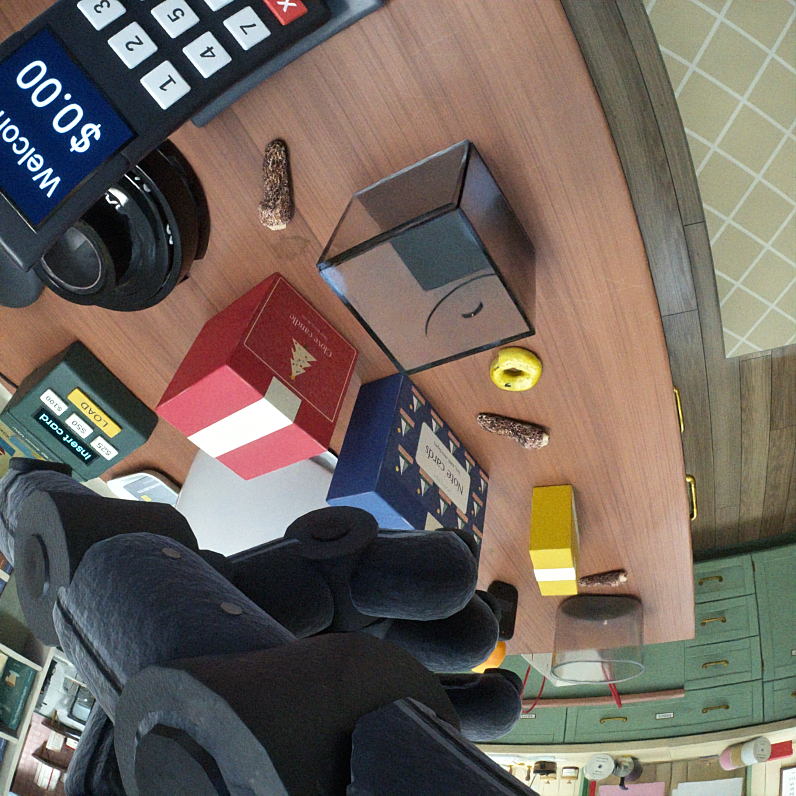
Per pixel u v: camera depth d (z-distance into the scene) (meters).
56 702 3.166
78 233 0.289
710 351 1.459
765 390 1.516
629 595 0.634
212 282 0.382
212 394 0.327
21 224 0.167
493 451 0.466
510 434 0.426
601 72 0.984
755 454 1.732
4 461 1.582
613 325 0.350
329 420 0.359
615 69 0.972
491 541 0.577
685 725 1.683
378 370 0.419
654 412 0.400
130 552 0.051
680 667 0.984
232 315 0.366
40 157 0.163
